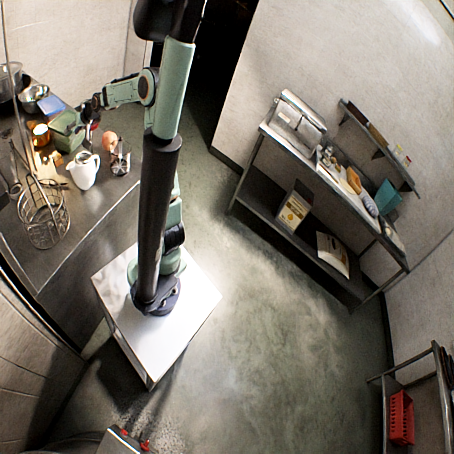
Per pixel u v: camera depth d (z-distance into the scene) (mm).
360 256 2277
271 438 1098
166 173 246
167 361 599
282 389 1323
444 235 1603
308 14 1361
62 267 532
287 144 1488
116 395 934
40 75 1290
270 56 1711
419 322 1634
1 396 297
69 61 1535
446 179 1354
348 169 1745
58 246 545
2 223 468
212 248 1787
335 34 1350
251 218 2211
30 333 402
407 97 1277
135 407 943
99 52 1849
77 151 780
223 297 1573
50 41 1210
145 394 1006
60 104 779
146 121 388
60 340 576
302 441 1133
